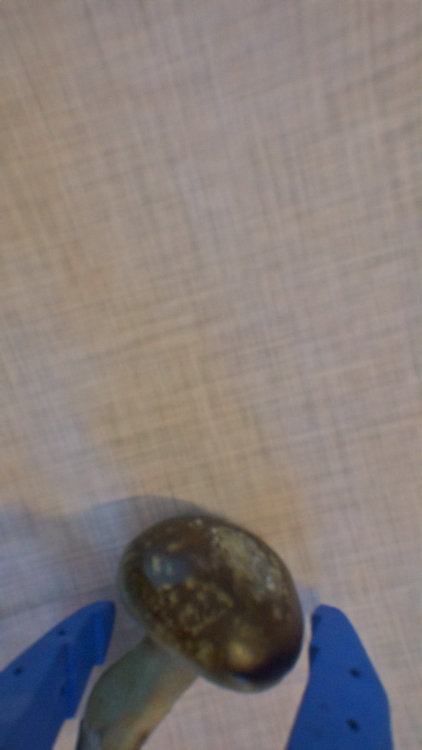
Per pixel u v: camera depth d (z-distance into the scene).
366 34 0.088
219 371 0.103
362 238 0.097
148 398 0.105
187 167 0.094
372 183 0.094
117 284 0.100
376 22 0.088
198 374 0.103
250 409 0.105
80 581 0.113
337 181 0.094
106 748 0.099
